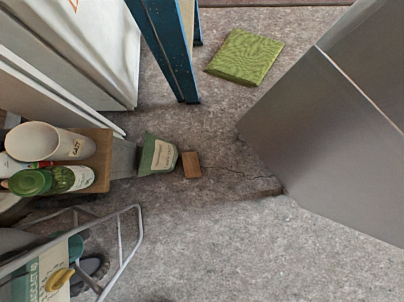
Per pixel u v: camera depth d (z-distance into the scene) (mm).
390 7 148
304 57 244
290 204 765
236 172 788
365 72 194
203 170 791
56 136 365
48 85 392
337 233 745
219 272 725
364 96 211
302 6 922
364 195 320
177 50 459
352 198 355
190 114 832
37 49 375
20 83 344
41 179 259
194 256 735
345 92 227
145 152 528
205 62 875
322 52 219
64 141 297
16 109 465
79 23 383
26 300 272
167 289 716
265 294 711
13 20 302
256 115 474
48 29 320
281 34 897
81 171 338
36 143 334
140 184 783
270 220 755
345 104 238
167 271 726
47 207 535
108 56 509
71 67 445
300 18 911
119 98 653
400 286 712
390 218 303
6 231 300
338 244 739
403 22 147
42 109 465
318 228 749
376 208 316
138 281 721
